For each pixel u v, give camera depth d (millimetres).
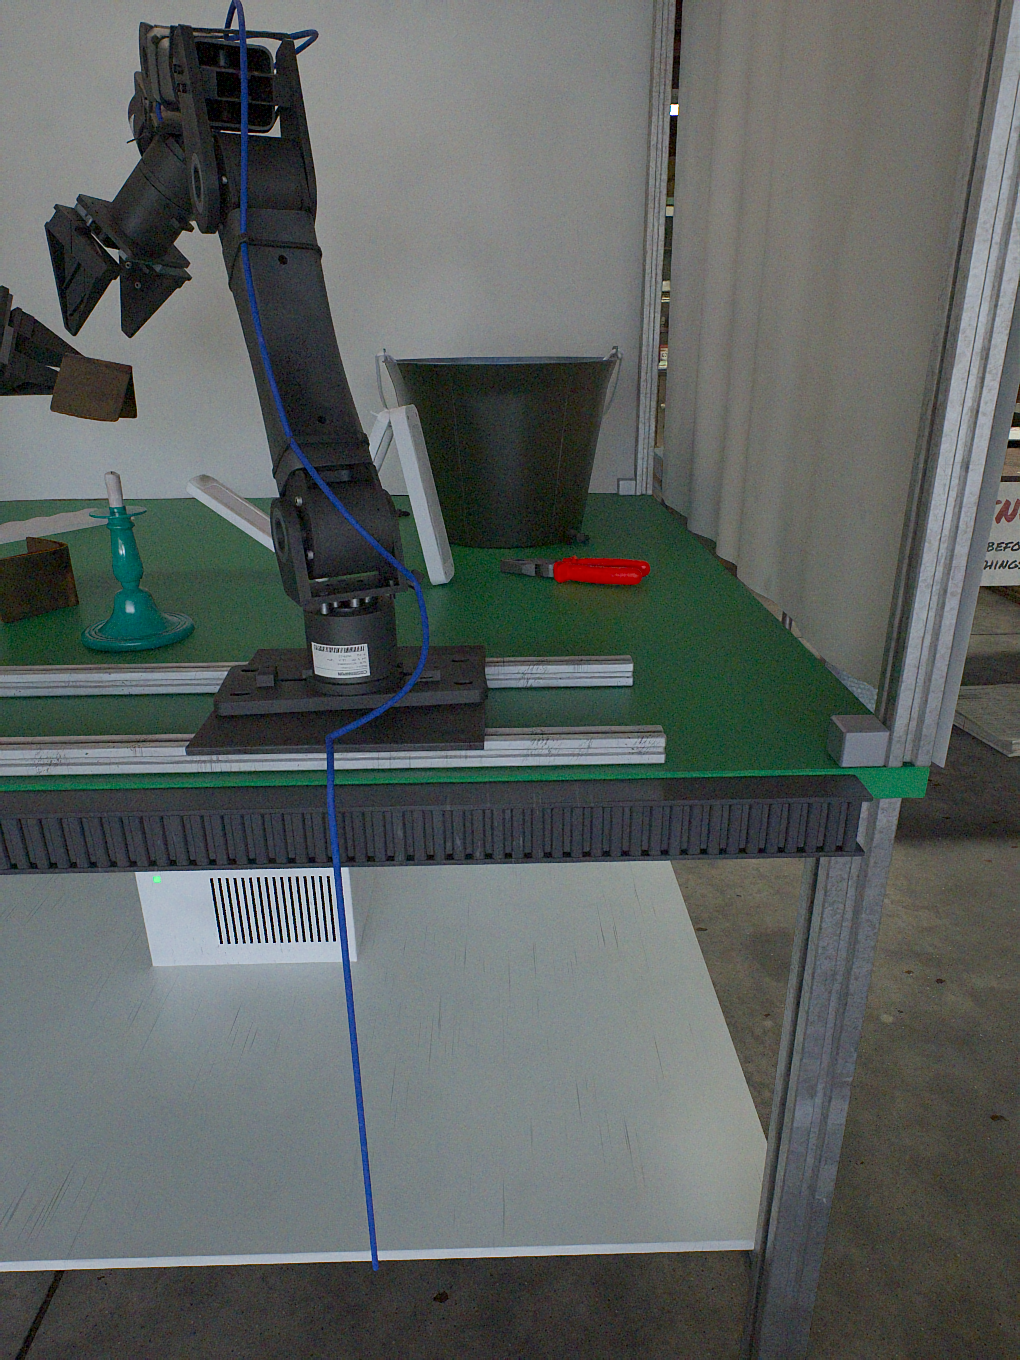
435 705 616
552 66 1360
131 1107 966
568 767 583
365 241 1448
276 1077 1003
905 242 621
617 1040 1051
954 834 1913
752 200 978
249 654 798
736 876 1773
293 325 619
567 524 1209
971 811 2003
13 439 1545
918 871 1783
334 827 517
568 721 652
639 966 1173
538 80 1367
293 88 621
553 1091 981
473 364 1059
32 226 1430
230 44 625
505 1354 945
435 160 1399
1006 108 441
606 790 559
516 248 1449
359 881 1219
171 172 820
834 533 746
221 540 1250
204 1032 1070
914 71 598
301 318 622
